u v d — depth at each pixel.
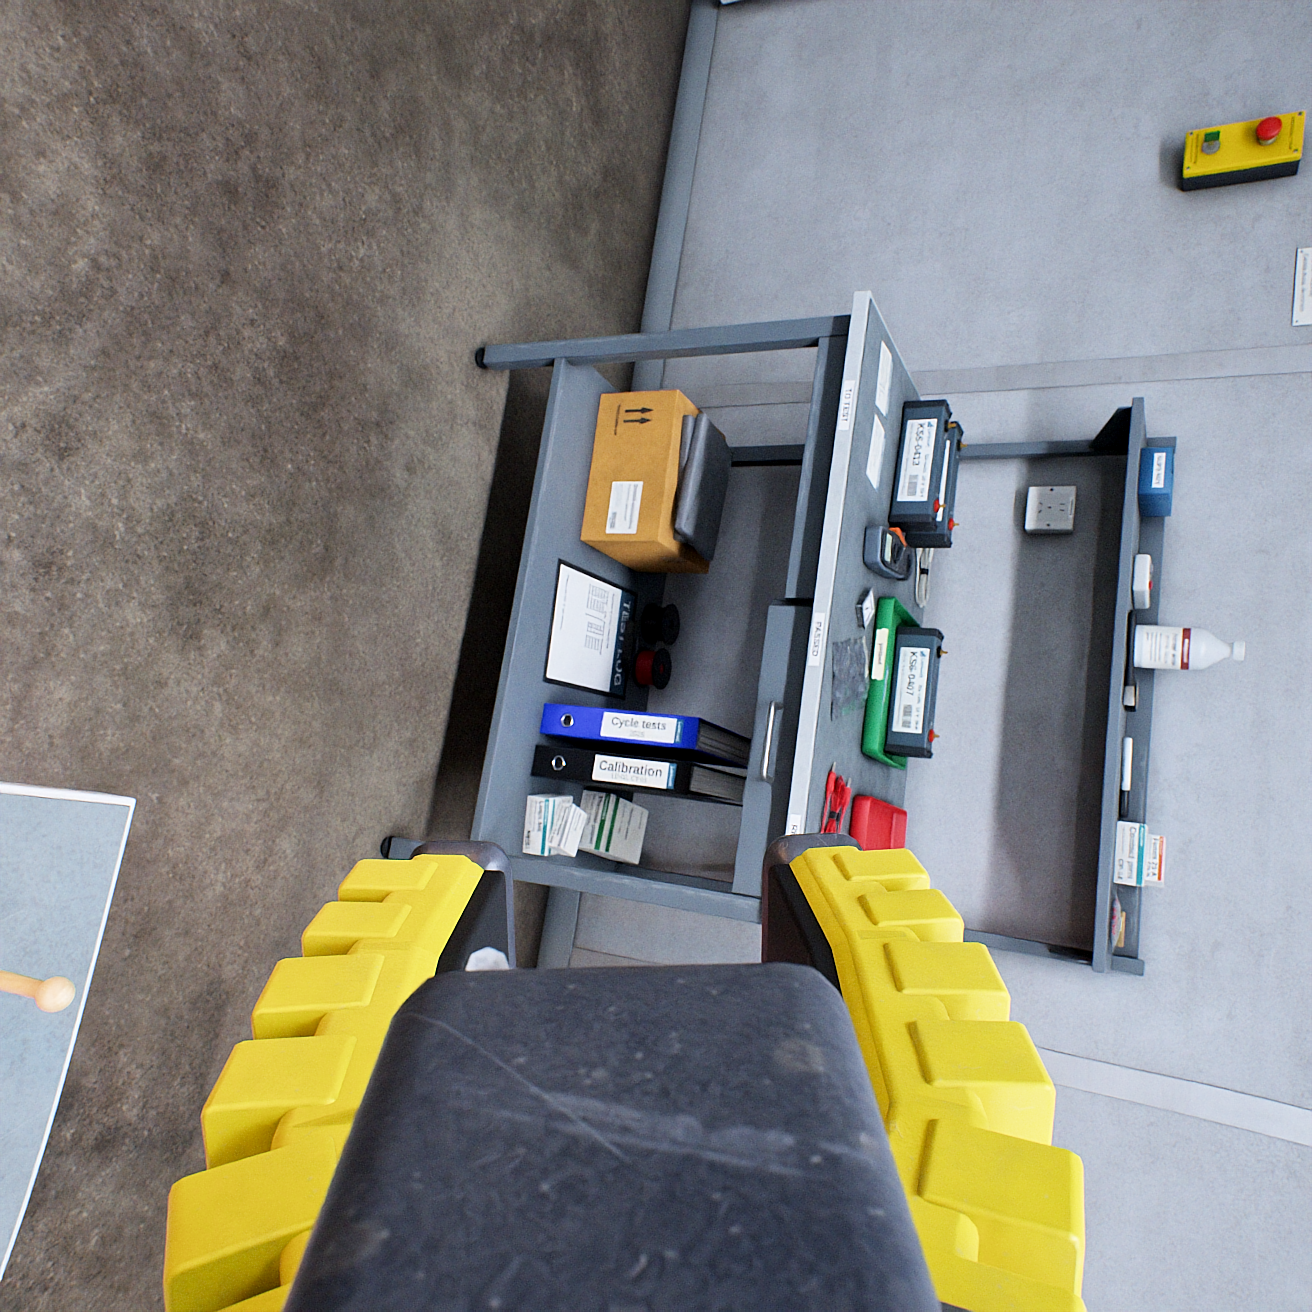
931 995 0.111
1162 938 1.854
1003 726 2.042
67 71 1.315
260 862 1.628
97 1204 1.425
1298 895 1.787
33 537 1.293
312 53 1.648
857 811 1.722
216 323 1.510
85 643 1.358
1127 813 1.833
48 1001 0.402
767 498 2.368
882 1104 0.096
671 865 2.264
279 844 1.659
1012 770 2.017
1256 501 1.950
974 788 2.038
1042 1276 0.083
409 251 1.859
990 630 2.094
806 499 1.674
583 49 2.328
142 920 1.453
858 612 1.704
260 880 1.630
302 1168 0.088
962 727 2.074
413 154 1.858
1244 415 1.992
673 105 2.716
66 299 1.317
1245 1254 1.716
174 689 1.476
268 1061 0.100
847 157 2.482
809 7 2.625
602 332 2.454
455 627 2.017
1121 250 2.161
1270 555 1.920
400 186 1.832
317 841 1.730
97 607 1.370
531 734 1.911
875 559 1.708
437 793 1.996
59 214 1.307
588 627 2.065
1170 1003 1.827
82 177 1.331
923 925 0.124
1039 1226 0.082
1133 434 1.840
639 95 2.558
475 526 2.057
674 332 1.852
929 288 2.319
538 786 1.941
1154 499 1.864
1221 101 2.147
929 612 2.153
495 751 1.815
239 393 1.550
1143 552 1.980
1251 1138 1.742
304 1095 0.096
